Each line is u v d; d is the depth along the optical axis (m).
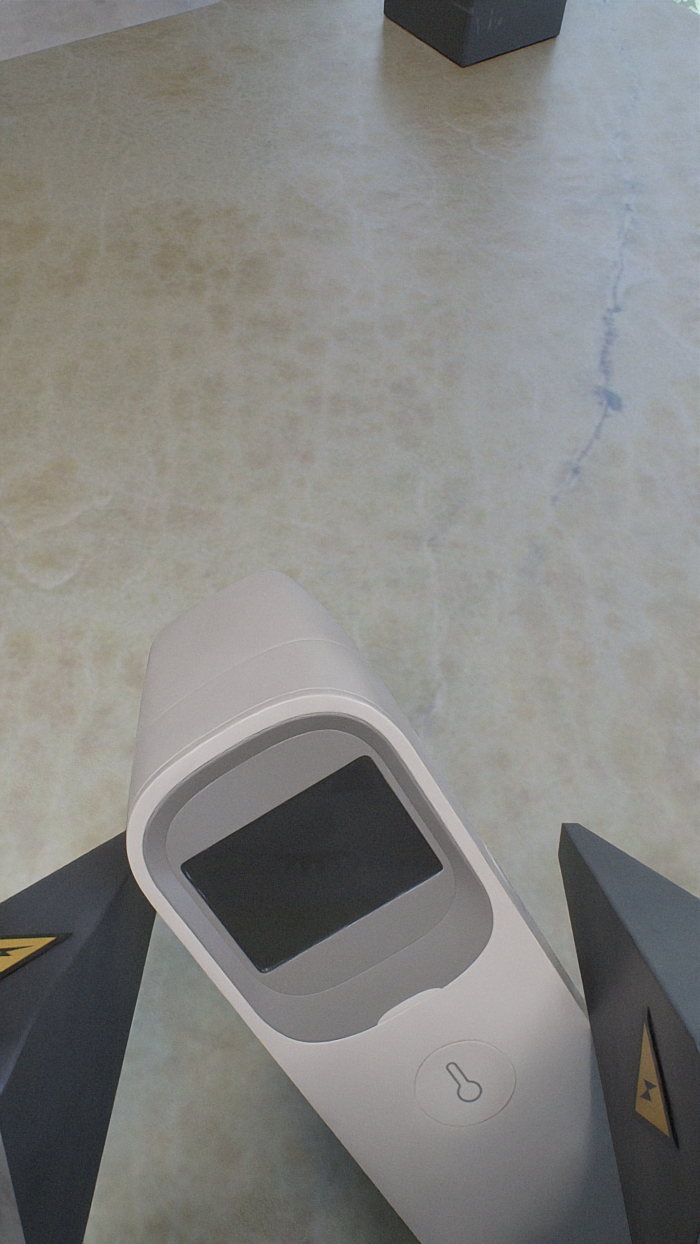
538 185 0.386
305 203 0.372
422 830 0.106
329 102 0.417
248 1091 0.192
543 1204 0.121
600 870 0.114
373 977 0.111
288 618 0.118
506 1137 0.118
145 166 0.382
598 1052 0.109
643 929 0.098
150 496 0.282
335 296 0.340
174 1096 0.191
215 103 0.412
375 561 0.271
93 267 0.343
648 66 0.449
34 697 0.241
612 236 0.368
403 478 0.290
